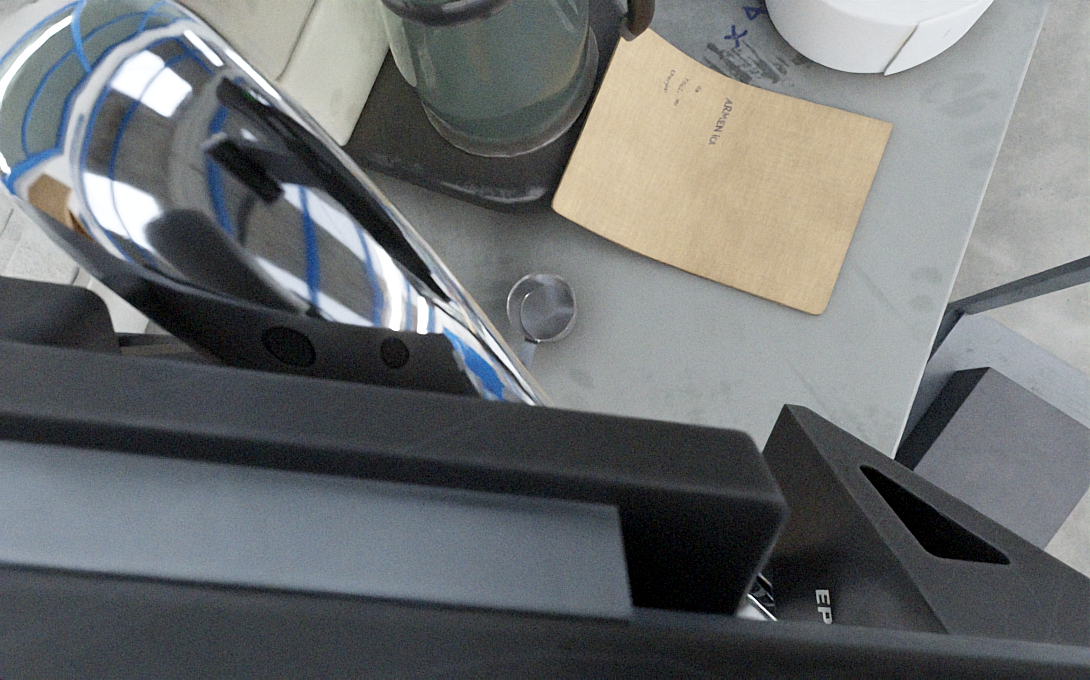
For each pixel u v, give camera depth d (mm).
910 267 367
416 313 51
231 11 282
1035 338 1147
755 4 410
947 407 966
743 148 392
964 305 1026
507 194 380
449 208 430
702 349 382
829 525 80
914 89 382
